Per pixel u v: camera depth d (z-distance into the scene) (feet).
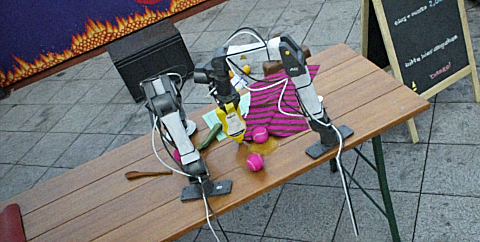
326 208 8.435
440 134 9.104
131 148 6.893
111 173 6.562
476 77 9.242
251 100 7.004
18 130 13.666
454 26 8.644
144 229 5.547
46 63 16.251
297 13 14.754
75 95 14.424
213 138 6.494
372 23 8.583
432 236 7.441
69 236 5.793
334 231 8.014
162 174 6.245
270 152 6.014
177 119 5.212
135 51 12.265
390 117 5.926
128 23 16.653
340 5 14.398
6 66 15.777
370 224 7.924
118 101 13.429
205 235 8.698
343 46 7.526
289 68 4.987
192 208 5.606
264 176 5.703
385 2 7.859
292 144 6.021
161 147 6.716
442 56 8.735
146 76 12.761
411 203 8.032
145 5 16.555
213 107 7.157
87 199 6.253
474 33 11.403
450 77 8.951
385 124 5.851
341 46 7.542
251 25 14.953
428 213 7.791
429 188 8.180
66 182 6.669
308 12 14.608
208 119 6.930
